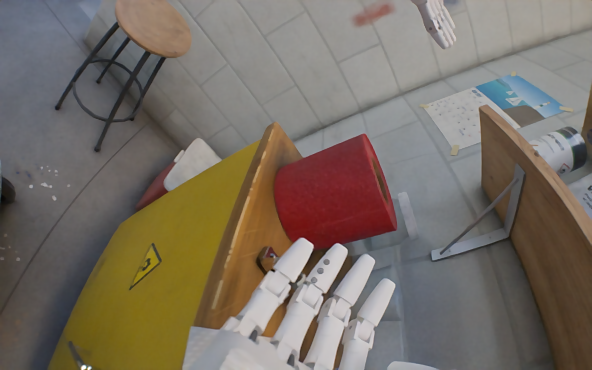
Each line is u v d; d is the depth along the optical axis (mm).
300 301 109
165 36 560
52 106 614
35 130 540
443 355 272
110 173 829
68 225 607
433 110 701
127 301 290
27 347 317
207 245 267
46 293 451
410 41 727
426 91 803
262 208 278
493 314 265
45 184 555
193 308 200
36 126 545
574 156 214
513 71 571
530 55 559
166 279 267
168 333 191
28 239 453
